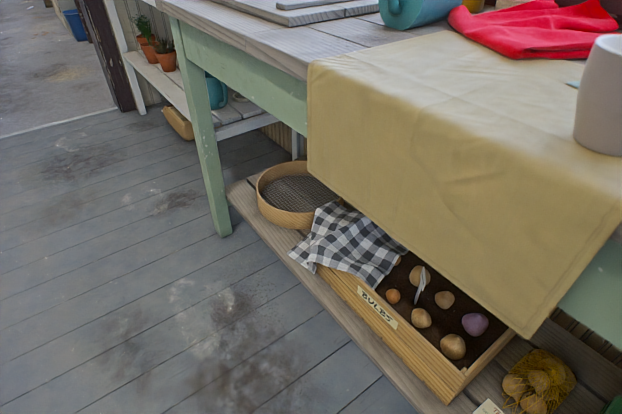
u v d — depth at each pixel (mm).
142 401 936
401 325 766
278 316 1141
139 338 1079
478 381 781
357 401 936
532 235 303
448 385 712
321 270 996
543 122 338
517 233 314
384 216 464
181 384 971
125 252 1359
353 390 958
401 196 421
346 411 916
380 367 816
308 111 516
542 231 294
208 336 1085
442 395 737
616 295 297
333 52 514
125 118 2264
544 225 291
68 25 3789
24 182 1721
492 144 308
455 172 346
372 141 428
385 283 918
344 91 436
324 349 1052
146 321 1126
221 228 1387
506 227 321
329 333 1093
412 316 807
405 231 441
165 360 1025
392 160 412
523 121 339
